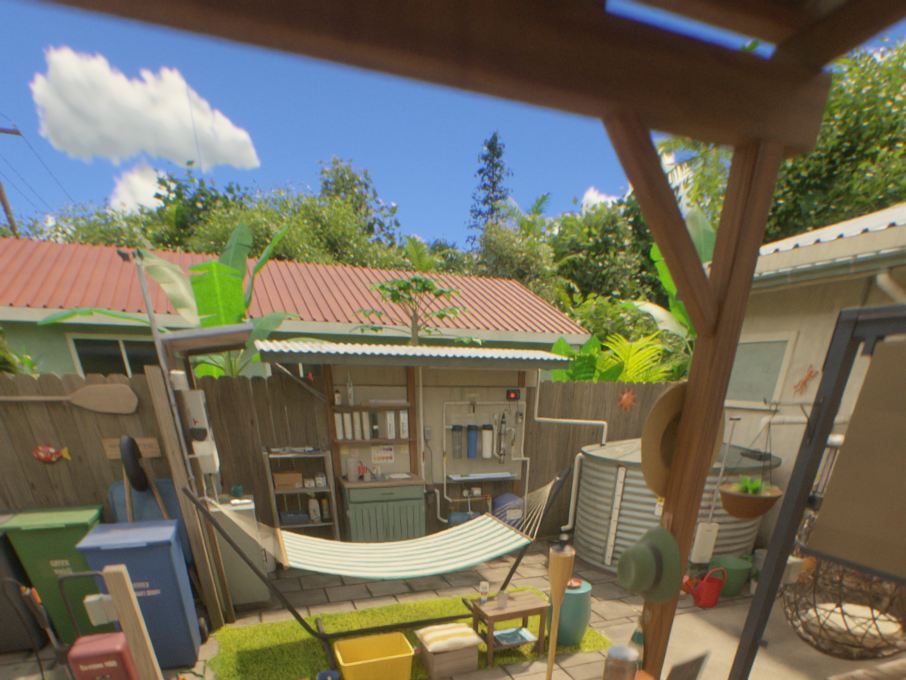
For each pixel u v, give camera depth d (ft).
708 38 3.763
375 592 16.171
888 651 9.473
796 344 17.396
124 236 56.591
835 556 8.030
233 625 13.910
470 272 97.528
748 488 7.949
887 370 6.940
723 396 5.236
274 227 78.038
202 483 12.235
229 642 13.049
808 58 4.148
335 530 17.806
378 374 16.881
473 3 3.227
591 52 3.555
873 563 7.539
